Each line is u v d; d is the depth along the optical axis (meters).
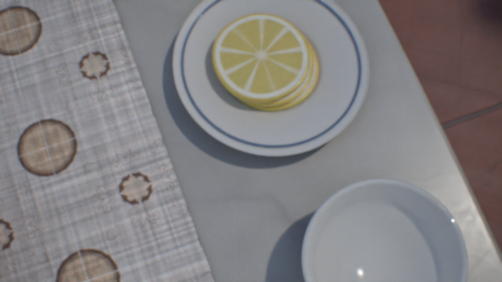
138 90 0.402
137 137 0.392
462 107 1.246
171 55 0.413
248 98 0.383
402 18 1.302
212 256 0.374
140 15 0.421
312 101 0.396
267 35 0.397
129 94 0.401
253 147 0.381
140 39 0.415
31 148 0.386
